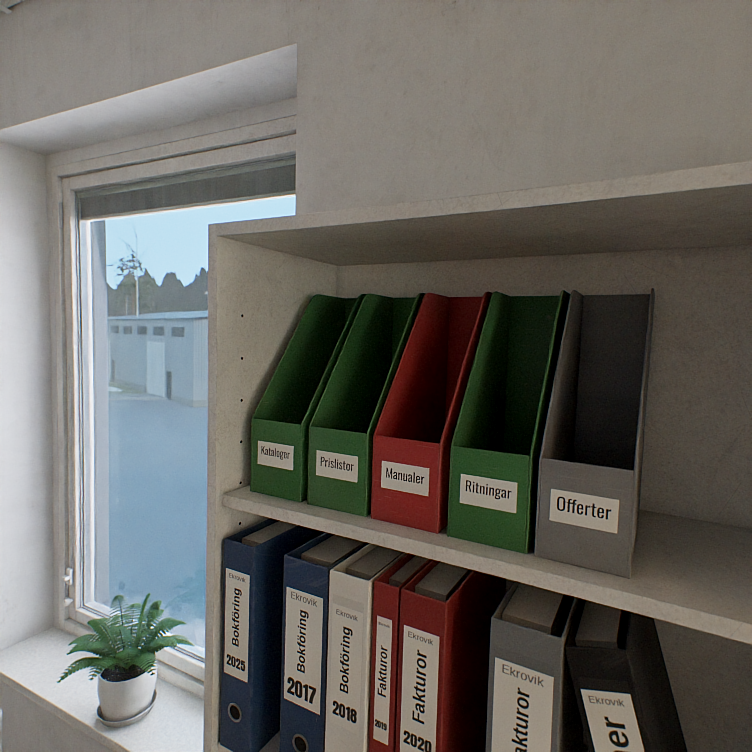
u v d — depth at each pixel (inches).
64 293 69.60
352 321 32.17
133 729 55.43
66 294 69.34
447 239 27.00
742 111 27.01
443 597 24.84
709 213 20.52
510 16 32.30
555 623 23.50
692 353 27.89
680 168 28.39
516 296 31.81
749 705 27.65
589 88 30.35
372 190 37.63
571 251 29.57
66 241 68.63
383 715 25.26
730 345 27.07
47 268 69.95
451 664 24.38
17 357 67.47
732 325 26.99
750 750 27.77
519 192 20.22
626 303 28.92
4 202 65.19
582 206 19.83
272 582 30.23
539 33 31.53
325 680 26.82
